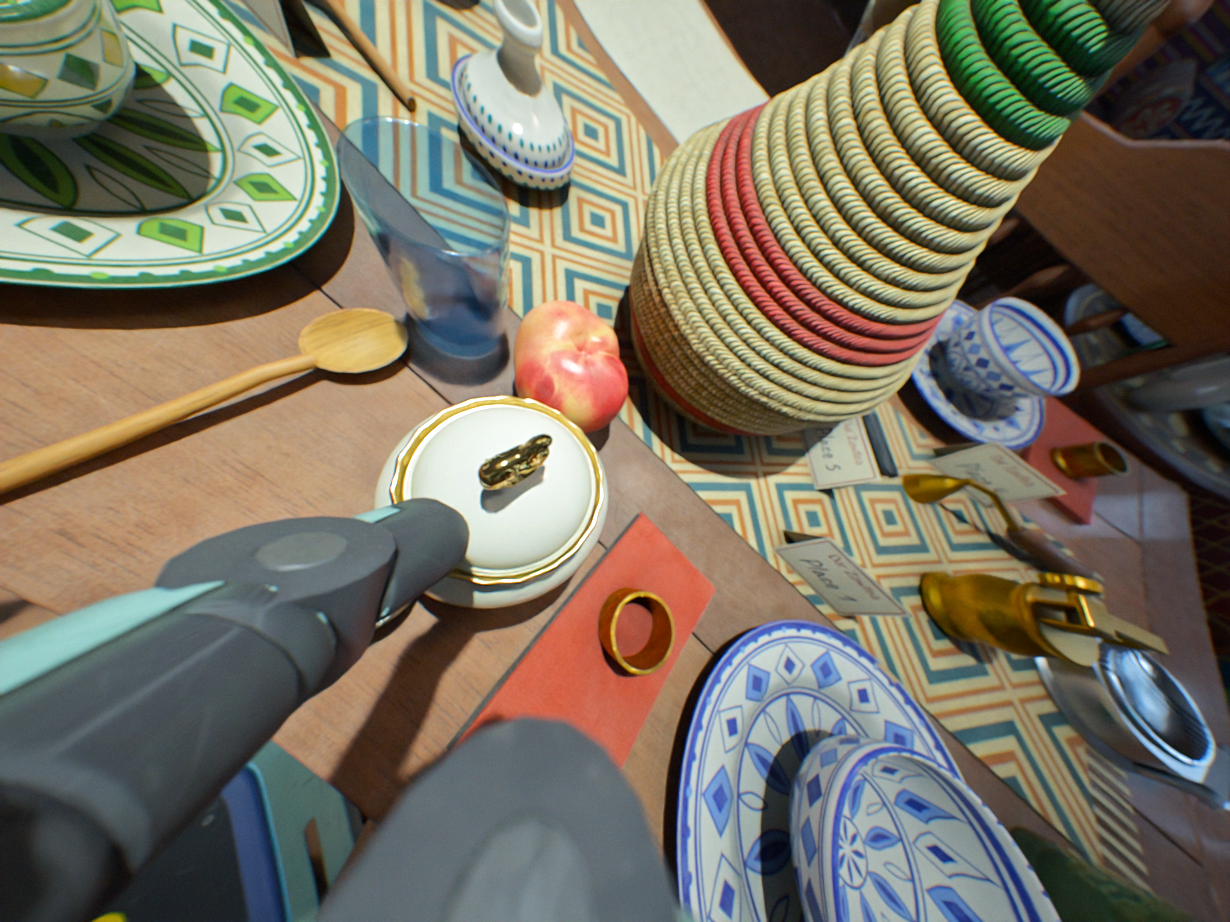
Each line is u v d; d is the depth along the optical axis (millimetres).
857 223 182
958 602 324
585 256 325
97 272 183
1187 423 1170
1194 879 347
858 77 181
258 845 484
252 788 493
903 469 405
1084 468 478
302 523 66
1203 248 508
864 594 279
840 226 183
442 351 248
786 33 2385
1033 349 478
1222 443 1149
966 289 2368
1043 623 294
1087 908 291
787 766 244
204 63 233
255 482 191
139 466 182
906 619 334
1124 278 539
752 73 2139
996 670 351
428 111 302
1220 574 1337
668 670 232
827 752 213
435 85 312
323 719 176
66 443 169
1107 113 2339
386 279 249
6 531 167
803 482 344
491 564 127
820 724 262
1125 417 1085
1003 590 312
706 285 203
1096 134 494
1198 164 482
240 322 212
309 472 200
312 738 173
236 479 190
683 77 465
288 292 225
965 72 163
